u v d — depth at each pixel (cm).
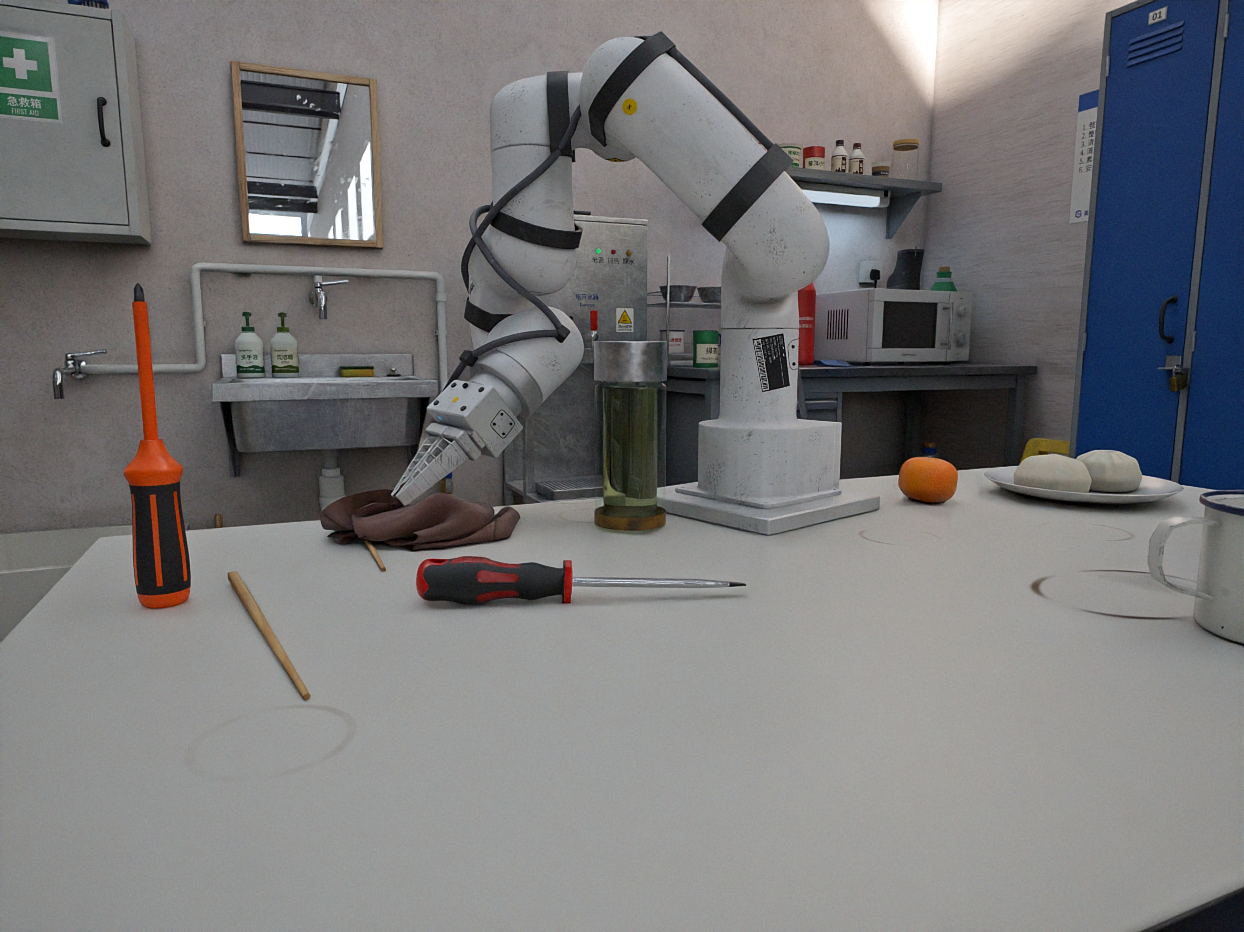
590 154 274.5
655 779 31.6
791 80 301.6
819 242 69.4
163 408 233.7
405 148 250.5
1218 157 189.4
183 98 225.4
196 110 227.1
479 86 256.9
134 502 51.2
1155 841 27.7
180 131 226.2
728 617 50.7
